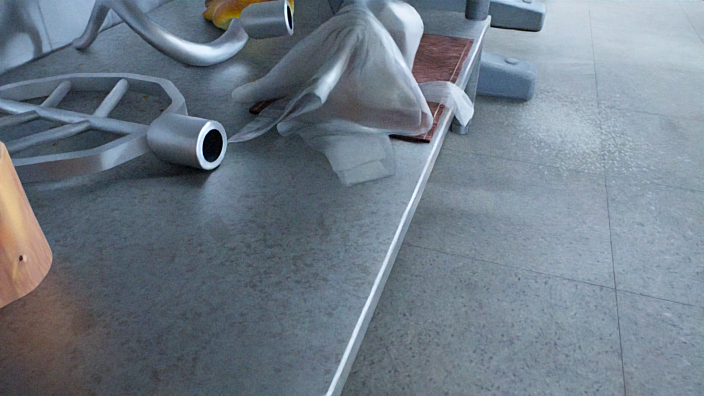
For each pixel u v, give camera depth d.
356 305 0.392
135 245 0.442
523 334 0.667
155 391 0.330
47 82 0.662
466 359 0.635
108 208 0.483
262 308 0.388
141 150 0.534
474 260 0.779
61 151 0.564
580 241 0.818
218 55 0.753
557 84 1.312
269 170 0.540
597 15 1.795
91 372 0.341
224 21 0.871
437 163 0.998
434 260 0.777
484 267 0.767
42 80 0.663
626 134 1.105
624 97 1.256
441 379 0.611
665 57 1.478
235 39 0.763
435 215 0.866
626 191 0.932
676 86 1.314
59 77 0.670
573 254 0.793
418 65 0.768
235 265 0.424
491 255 0.788
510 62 1.211
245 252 0.437
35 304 0.387
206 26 0.909
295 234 0.457
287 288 0.405
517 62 1.216
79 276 0.411
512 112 1.180
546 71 1.380
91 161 0.502
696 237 0.831
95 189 0.507
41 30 0.815
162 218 0.472
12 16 0.765
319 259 0.432
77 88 0.678
